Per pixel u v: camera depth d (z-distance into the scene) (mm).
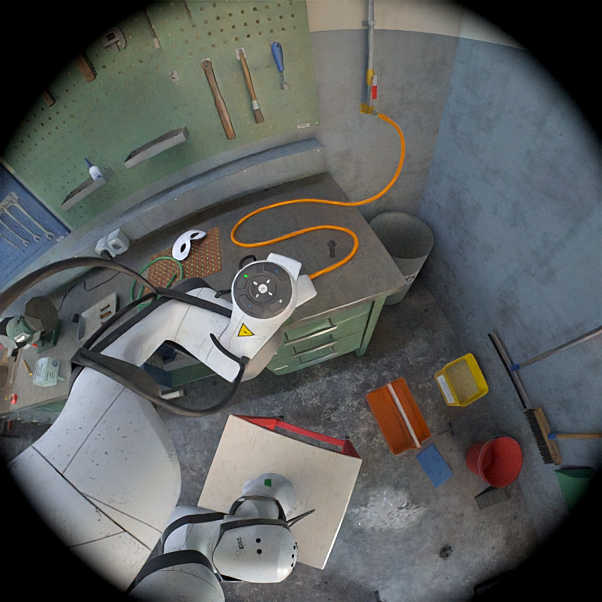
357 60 568
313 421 1303
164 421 1385
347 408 1314
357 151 931
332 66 579
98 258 128
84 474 73
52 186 539
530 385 802
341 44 510
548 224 554
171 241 897
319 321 790
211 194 805
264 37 441
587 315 479
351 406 1317
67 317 804
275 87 597
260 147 806
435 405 1231
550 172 469
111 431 103
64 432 85
